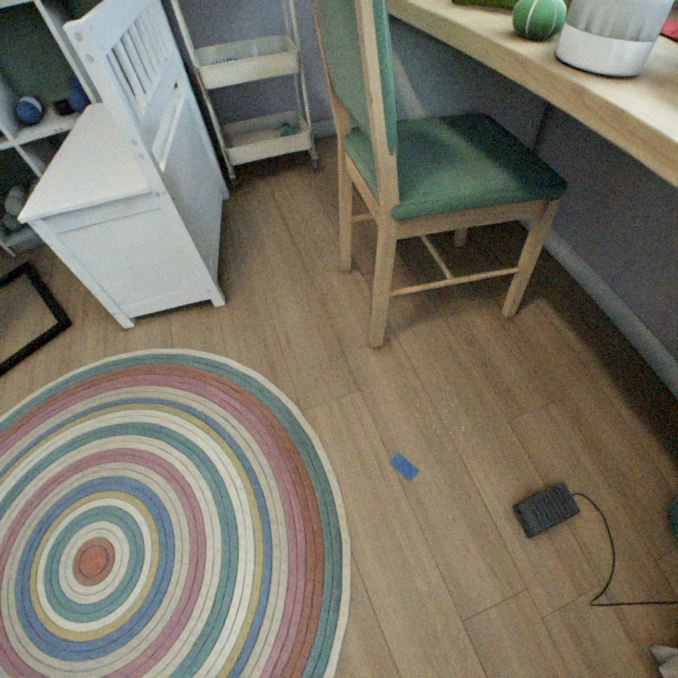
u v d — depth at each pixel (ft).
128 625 2.444
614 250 3.486
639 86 1.212
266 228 4.593
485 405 3.328
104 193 2.561
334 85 2.303
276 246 4.403
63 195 2.586
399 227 2.444
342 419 3.265
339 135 2.760
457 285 4.046
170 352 3.622
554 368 3.523
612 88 1.184
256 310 3.885
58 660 2.315
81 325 3.862
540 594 2.583
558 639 2.432
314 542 2.770
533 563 2.690
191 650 2.390
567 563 2.682
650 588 2.570
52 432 3.203
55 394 3.419
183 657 2.363
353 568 2.692
